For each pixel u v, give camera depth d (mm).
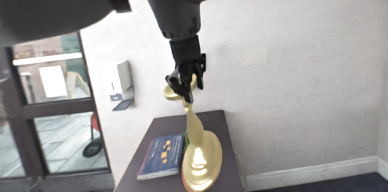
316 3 716
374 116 810
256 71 754
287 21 724
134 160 504
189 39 193
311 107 790
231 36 726
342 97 788
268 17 718
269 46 738
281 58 748
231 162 457
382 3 724
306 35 736
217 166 251
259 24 722
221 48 733
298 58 751
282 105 783
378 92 790
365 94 789
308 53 749
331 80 772
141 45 720
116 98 647
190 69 211
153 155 496
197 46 210
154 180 427
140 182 426
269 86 767
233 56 740
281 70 757
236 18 715
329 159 838
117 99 648
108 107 758
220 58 739
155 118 741
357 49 753
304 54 749
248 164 826
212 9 706
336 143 825
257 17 717
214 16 711
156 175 438
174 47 193
